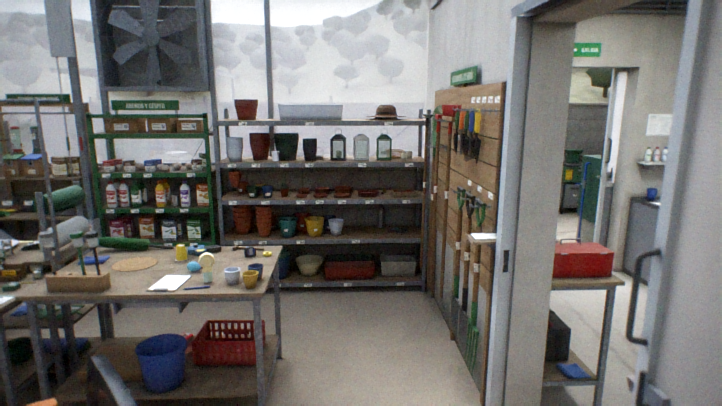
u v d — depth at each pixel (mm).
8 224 4782
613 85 4950
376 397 2958
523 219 2326
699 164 1096
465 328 2949
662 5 4530
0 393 2994
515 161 2280
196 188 4466
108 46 4548
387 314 4119
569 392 3012
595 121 8325
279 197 4447
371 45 4648
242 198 4399
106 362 1718
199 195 4480
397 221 4944
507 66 2464
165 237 4502
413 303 4346
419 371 3245
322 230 4551
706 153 1075
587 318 4048
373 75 4709
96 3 4329
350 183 4836
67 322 3008
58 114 4666
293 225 4466
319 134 4816
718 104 1040
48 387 2586
